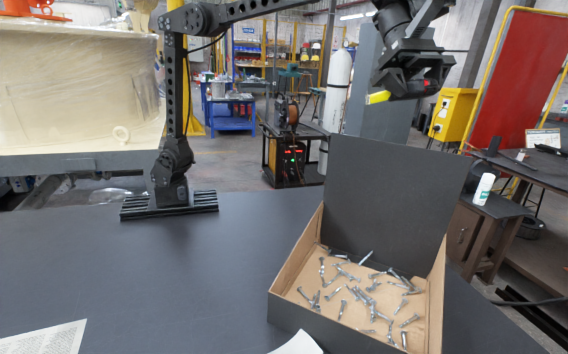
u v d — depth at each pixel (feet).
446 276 2.382
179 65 2.417
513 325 1.975
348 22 28.917
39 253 2.355
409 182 2.090
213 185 10.218
